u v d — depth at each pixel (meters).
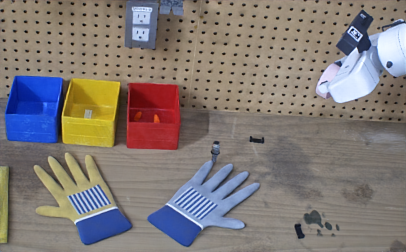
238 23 1.404
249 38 1.430
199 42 1.431
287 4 1.378
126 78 1.484
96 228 1.216
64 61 1.445
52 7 1.354
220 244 1.242
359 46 1.224
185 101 1.535
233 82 1.506
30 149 1.371
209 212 1.281
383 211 1.356
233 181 1.354
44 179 1.295
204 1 1.365
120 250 1.202
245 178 1.373
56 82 1.452
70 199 1.262
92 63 1.453
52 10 1.359
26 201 1.261
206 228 1.268
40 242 1.190
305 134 1.515
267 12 1.389
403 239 1.301
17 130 1.363
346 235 1.294
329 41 1.443
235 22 1.402
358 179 1.422
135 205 1.291
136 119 1.474
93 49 1.429
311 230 1.294
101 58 1.445
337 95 1.203
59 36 1.402
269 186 1.375
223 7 1.376
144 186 1.332
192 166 1.393
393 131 1.563
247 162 1.422
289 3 1.376
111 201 1.273
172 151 1.420
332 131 1.535
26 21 1.403
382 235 1.304
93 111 1.484
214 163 1.408
